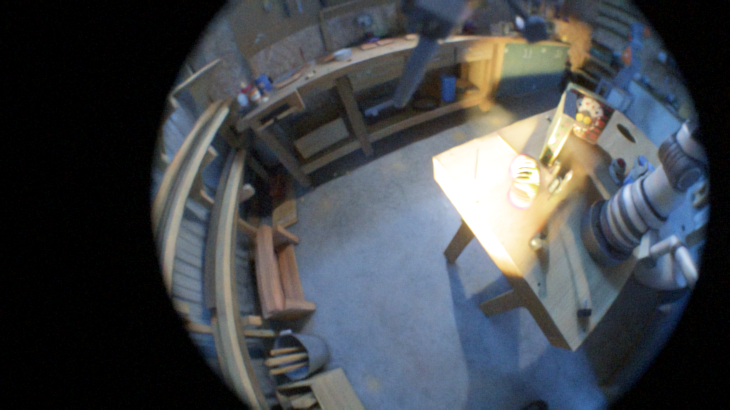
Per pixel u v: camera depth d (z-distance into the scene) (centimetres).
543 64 185.0
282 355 65.5
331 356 84.0
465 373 78.8
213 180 91.2
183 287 36.5
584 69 201.4
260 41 81.8
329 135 144.7
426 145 176.7
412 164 164.5
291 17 83.0
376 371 80.5
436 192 147.6
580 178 47.4
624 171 44.2
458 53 130.9
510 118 197.2
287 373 56.7
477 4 10.3
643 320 68.7
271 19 74.0
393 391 73.1
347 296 107.2
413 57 16.4
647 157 52.1
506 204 44.4
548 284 33.2
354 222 136.8
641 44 72.5
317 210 144.0
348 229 133.8
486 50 138.1
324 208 144.8
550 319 29.8
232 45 68.5
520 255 37.4
